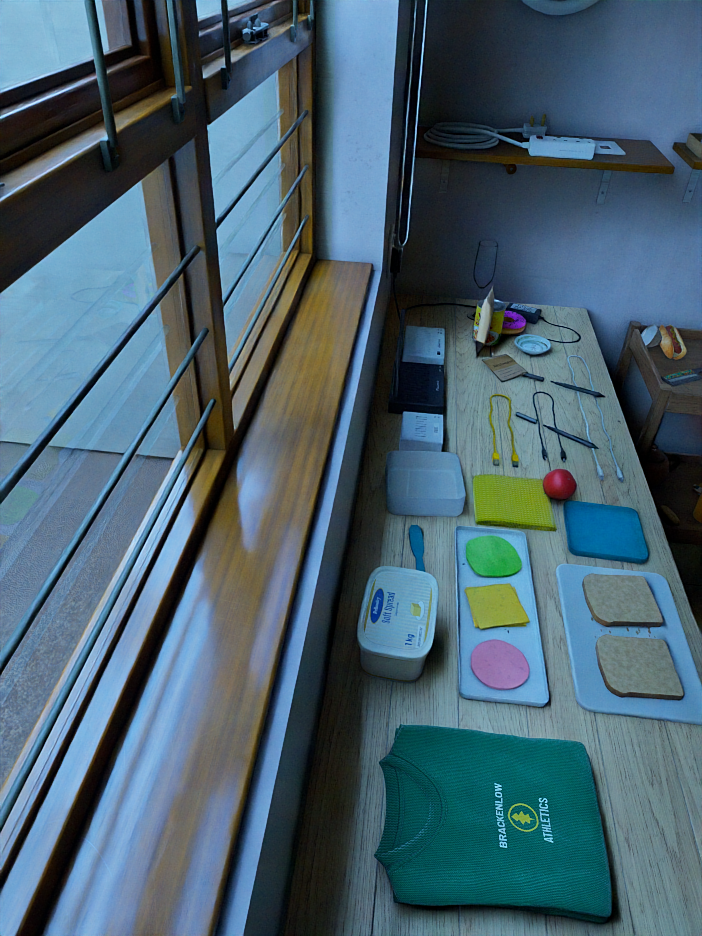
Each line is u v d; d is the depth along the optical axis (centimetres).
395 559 122.0
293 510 88.4
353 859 82.6
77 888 53.3
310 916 77.7
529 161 164.7
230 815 58.0
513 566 120.6
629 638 107.3
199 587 77.7
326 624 101.0
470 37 172.8
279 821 68.4
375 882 80.8
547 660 106.1
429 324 194.8
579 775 87.7
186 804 58.6
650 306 209.7
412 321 195.9
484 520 128.9
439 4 169.3
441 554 123.3
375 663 99.9
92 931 51.1
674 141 181.7
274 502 89.5
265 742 65.2
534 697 100.7
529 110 181.2
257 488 91.6
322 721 96.7
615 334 216.6
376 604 103.8
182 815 57.9
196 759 61.8
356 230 150.6
